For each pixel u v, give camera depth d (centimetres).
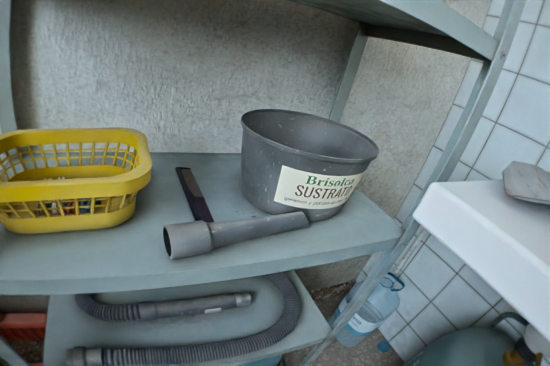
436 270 78.4
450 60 63.5
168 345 47.0
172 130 48.2
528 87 53.0
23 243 23.1
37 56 31.7
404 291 89.0
